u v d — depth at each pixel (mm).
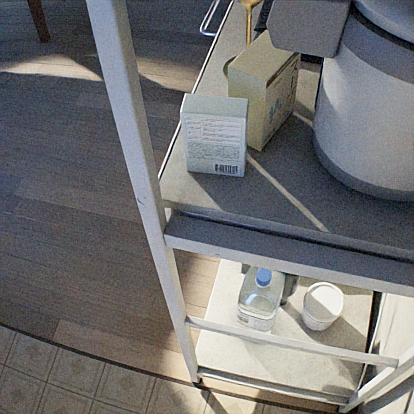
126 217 1568
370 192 550
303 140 618
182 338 919
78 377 1293
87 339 1354
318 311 1127
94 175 1663
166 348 1337
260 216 561
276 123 604
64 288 1441
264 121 562
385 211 559
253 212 564
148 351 1333
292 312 1236
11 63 2034
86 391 1271
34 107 1861
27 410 1235
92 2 303
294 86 594
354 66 431
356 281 550
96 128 1779
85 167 1683
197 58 1968
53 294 1431
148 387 1277
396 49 381
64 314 1396
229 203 571
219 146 546
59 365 1311
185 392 1268
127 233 1537
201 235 573
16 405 1241
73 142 1748
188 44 2022
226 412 1235
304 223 554
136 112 400
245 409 1237
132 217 1568
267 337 821
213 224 580
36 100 1883
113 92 380
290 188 580
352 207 563
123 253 1500
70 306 1409
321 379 1137
